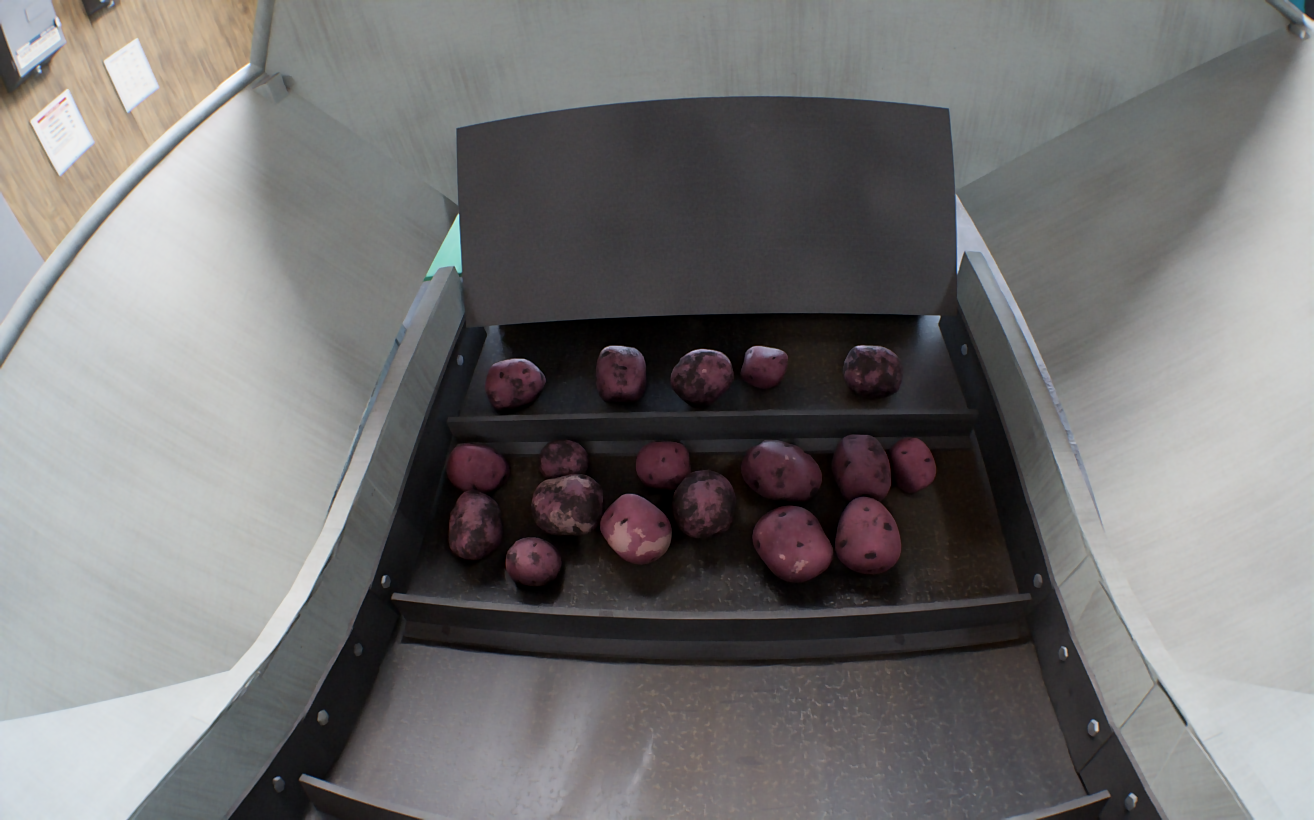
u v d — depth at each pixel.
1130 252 0.481
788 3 0.537
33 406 0.278
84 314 0.338
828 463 0.671
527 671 0.536
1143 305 0.453
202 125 0.480
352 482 0.539
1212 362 0.371
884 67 0.591
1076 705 0.384
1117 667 0.339
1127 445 0.426
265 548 0.447
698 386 0.696
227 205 0.500
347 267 0.622
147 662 0.314
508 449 0.722
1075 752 0.366
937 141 0.639
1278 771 0.160
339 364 0.578
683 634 0.536
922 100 0.621
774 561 0.562
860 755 0.432
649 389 0.766
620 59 0.617
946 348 0.764
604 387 0.721
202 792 0.259
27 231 0.822
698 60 0.614
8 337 0.253
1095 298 0.505
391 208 0.704
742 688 0.507
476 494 0.635
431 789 0.417
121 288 0.377
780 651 0.528
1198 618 0.310
